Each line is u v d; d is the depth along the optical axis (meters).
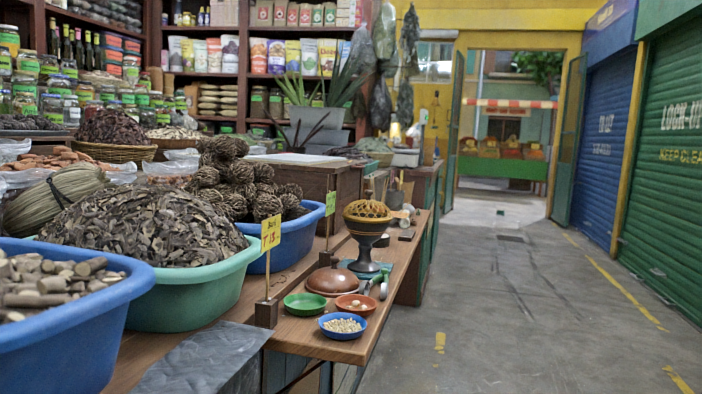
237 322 0.835
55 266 0.618
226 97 4.075
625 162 4.470
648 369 2.349
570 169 5.918
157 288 0.746
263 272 1.106
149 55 4.115
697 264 3.090
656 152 3.955
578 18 6.283
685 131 3.483
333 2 4.003
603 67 5.850
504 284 3.594
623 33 4.634
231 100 4.047
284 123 3.932
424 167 3.184
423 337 2.566
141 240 0.763
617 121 5.074
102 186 0.970
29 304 0.498
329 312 0.955
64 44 3.296
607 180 5.168
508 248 4.800
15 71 1.783
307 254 1.313
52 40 3.186
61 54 3.308
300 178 1.536
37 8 3.024
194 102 4.143
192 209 0.854
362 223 1.170
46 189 0.925
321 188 1.522
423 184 2.898
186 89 4.170
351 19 3.694
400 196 2.076
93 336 0.551
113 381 0.625
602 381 2.202
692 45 3.544
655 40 4.261
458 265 4.051
